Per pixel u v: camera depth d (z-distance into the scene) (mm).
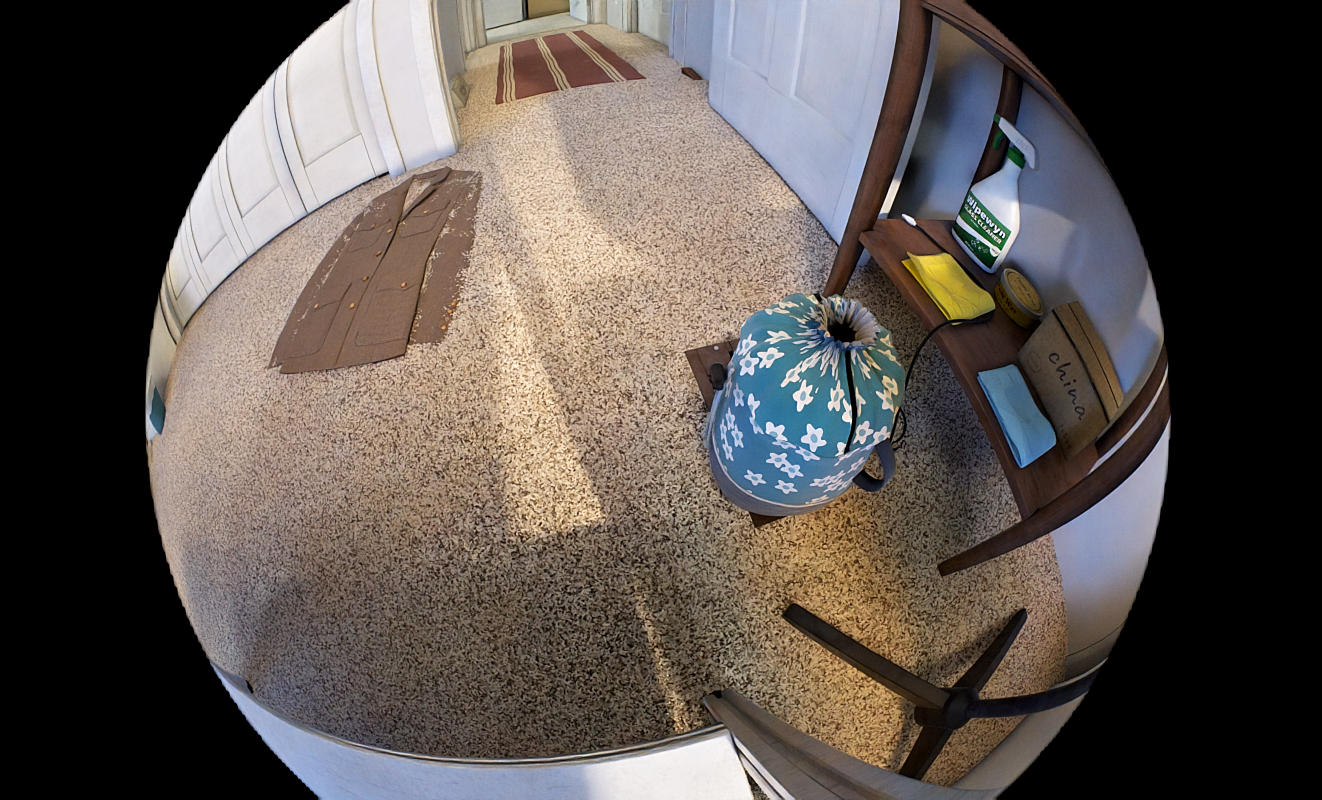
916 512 566
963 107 451
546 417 634
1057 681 351
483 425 629
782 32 645
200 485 526
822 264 803
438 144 1012
